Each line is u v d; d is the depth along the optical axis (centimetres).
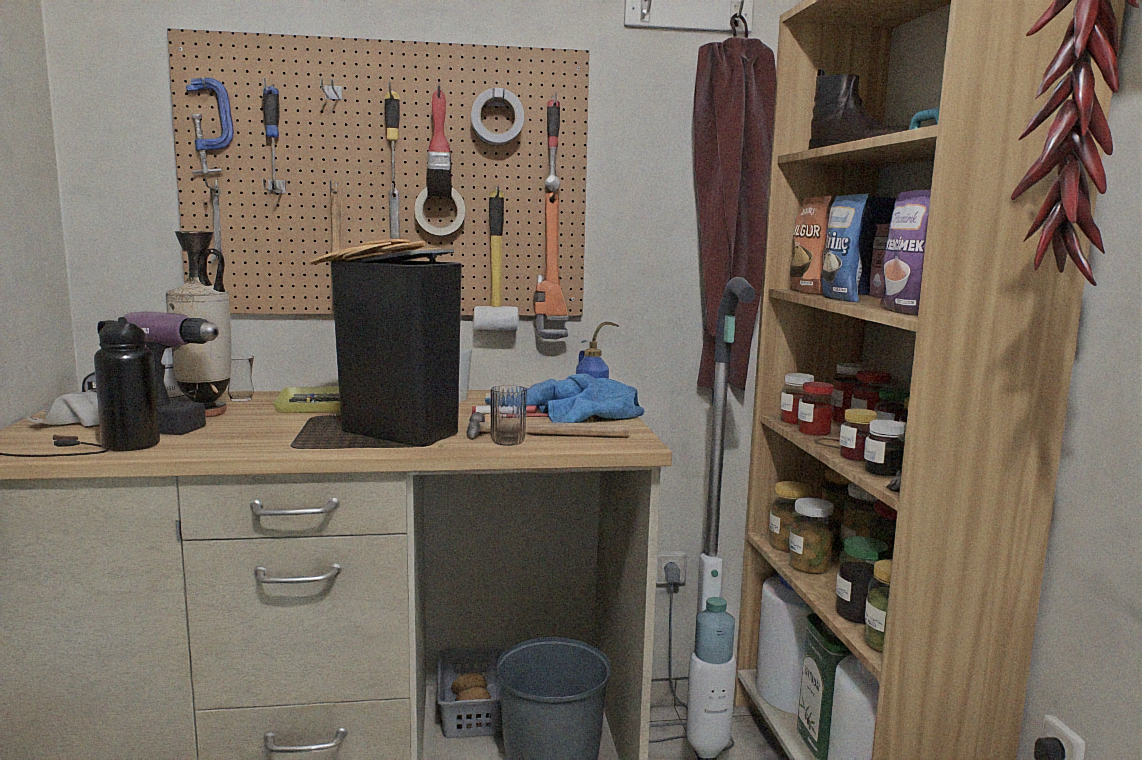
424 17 181.9
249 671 147.0
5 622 139.3
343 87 180.2
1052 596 146.2
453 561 205.4
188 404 154.9
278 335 190.9
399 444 148.0
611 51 188.8
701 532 215.6
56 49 173.2
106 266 182.8
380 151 183.9
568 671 184.4
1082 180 107.4
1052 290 135.9
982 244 132.6
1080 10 101.7
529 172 189.3
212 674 146.1
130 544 139.6
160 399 153.4
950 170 129.4
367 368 149.3
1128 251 129.4
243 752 149.8
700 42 191.1
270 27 178.0
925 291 133.1
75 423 158.2
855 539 169.0
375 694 151.2
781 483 204.3
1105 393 134.1
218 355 163.0
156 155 179.8
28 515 136.3
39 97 170.1
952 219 131.0
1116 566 132.1
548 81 185.9
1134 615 128.6
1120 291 131.0
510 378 200.5
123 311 185.2
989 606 146.3
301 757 151.6
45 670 141.8
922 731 149.6
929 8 175.7
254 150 180.2
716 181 189.2
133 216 181.6
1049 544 146.9
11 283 158.9
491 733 190.9
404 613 148.9
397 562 146.8
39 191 169.9
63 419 155.2
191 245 159.3
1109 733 133.7
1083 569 139.0
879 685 148.3
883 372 190.9
